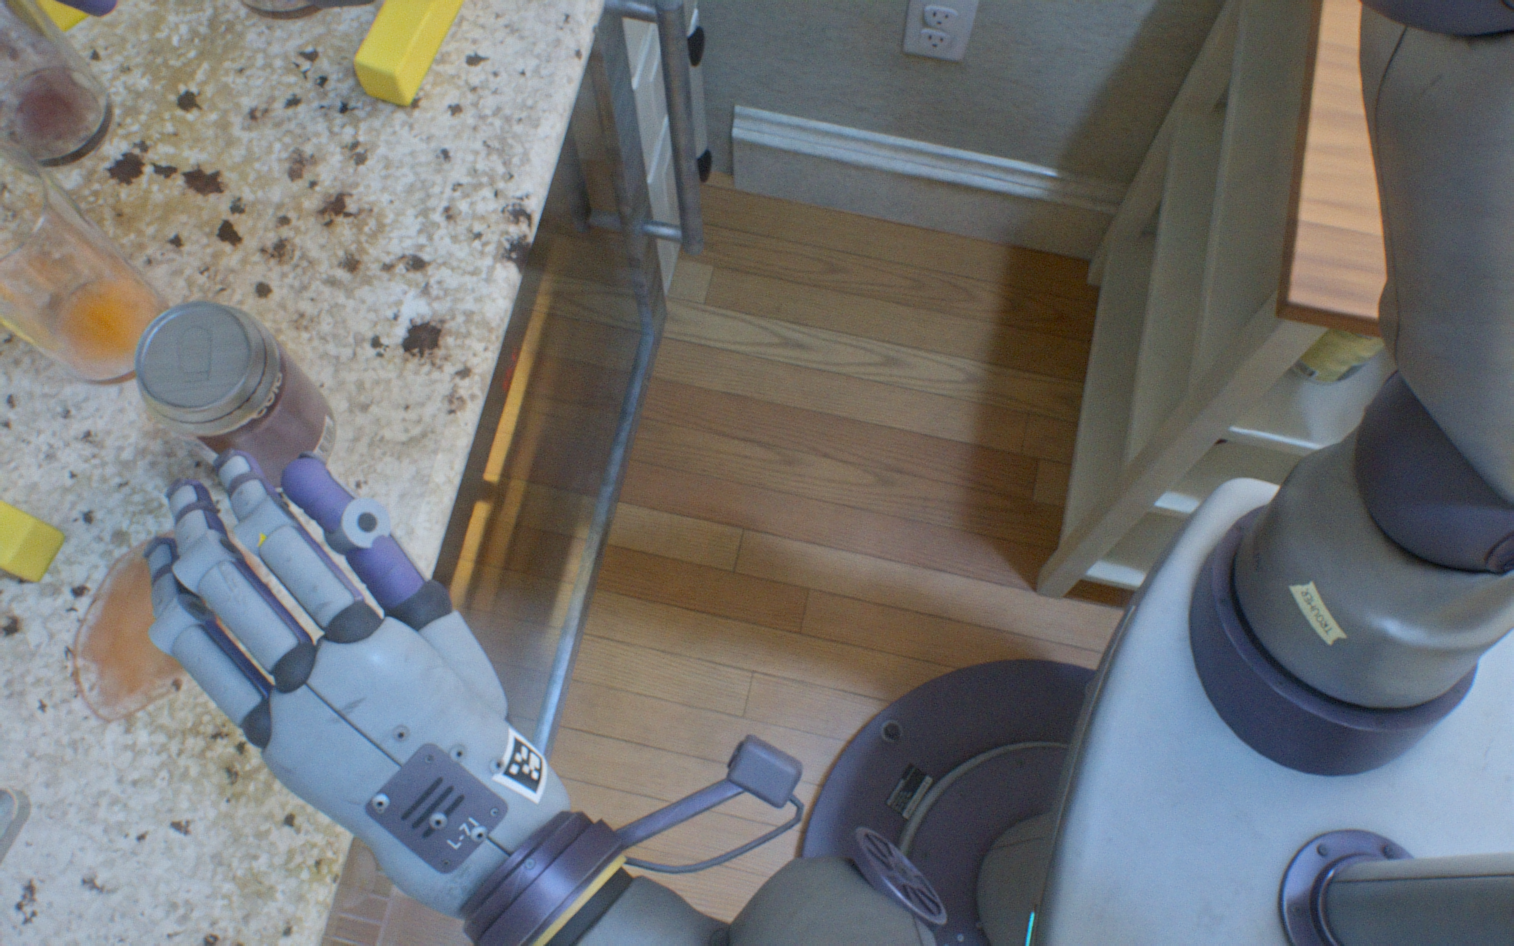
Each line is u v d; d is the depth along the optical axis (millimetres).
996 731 1562
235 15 819
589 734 1604
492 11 821
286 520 479
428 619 491
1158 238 1358
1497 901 578
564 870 473
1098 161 1605
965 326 1762
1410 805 788
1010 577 1664
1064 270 1787
